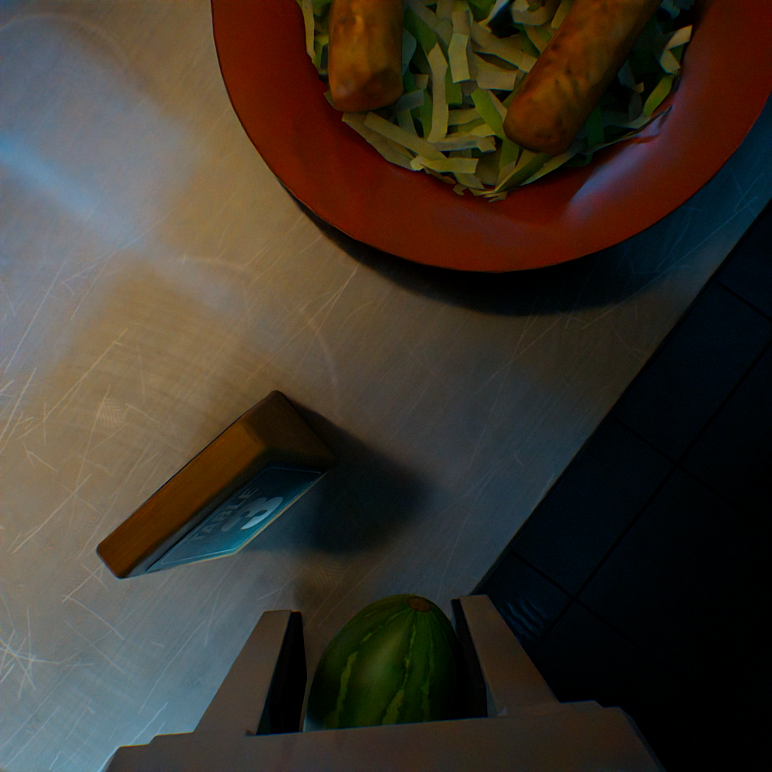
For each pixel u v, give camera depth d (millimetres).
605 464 1127
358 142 240
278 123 237
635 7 207
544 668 1130
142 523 178
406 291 252
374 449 252
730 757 1107
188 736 90
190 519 179
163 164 259
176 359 258
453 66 231
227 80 236
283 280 256
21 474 262
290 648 121
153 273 259
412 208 235
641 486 1122
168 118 259
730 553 1111
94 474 260
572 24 209
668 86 230
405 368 252
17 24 264
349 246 254
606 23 206
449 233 232
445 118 236
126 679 258
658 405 1121
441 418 251
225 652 256
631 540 1122
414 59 239
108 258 261
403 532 251
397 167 239
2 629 262
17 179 264
